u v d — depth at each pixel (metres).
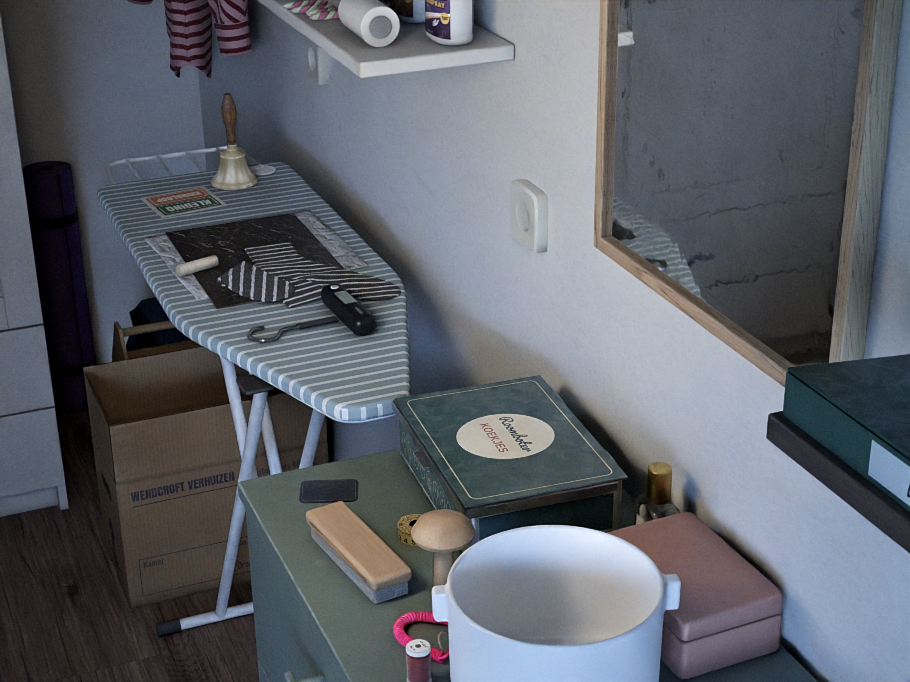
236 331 2.158
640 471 1.862
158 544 3.009
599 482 1.737
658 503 1.718
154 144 3.759
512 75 2.009
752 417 1.596
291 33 2.927
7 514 3.365
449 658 1.577
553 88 1.901
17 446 3.263
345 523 1.747
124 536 2.973
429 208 2.389
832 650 1.532
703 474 1.716
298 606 1.733
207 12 2.974
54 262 3.623
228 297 2.257
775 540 1.597
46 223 3.575
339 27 2.072
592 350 1.929
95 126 3.686
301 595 1.684
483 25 2.069
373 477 1.908
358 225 2.745
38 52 3.567
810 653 1.571
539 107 1.949
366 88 2.570
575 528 1.511
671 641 1.539
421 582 1.701
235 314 2.210
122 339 3.200
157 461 2.935
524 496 1.711
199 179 2.739
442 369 2.463
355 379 2.019
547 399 1.919
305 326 2.160
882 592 1.434
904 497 0.932
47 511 3.380
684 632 1.515
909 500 0.928
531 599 1.545
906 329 1.331
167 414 3.188
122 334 3.202
